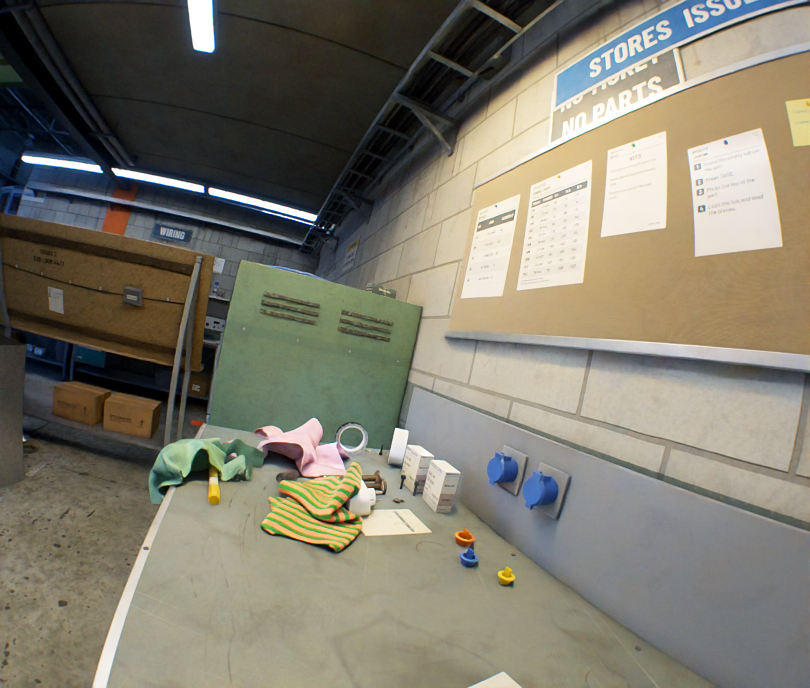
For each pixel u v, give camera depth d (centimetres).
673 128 47.3
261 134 259.6
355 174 223.0
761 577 24.5
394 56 156.2
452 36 94.9
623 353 56.5
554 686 28.6
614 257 59.6
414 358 136.3
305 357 121.8
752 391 34.3
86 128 233.3
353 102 205.0
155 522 44.8
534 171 85.9
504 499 73.6
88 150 259.9
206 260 215.2
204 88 193.8
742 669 20.3
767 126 30.0
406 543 61.8
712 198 40.9
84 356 331.8
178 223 424.9
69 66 129.7
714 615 28.0
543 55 89.4
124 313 217.1
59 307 196.9
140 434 211.2
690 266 44.7
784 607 19.7
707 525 34.3
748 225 35.3
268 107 218.8
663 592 36.4
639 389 52.2
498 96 113.1
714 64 37.7
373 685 27.6
